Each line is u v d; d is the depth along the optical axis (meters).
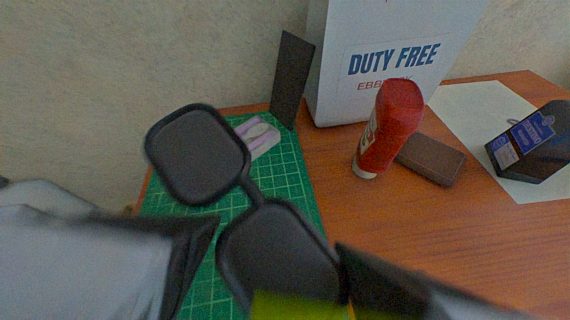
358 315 0.078
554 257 0.275
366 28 0.293
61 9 0.332
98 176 0.667
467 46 0.502
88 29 0.358
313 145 0.418
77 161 0.601
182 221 0.076
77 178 0.659
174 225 0.068
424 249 0.287
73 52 0.382
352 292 0.087
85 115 0.488
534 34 0.504
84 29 0.357
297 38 0.345
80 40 0.369
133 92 0.461
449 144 0.406
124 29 0.366
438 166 0.350
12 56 0.372
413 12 0.291
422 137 0.394
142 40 0.384
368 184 0.356
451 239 0.294
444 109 0.472
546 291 0.252
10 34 0.347
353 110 0.410
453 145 0.404
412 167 0.362
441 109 0.473
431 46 0.332
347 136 0.430
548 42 0.529
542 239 0.289
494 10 0.443
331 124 0.436
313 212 0.325
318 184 0.360
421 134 0.399
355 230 0.307
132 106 0.488
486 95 0.499
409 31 0.310
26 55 0.374
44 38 0.359
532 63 0.577
